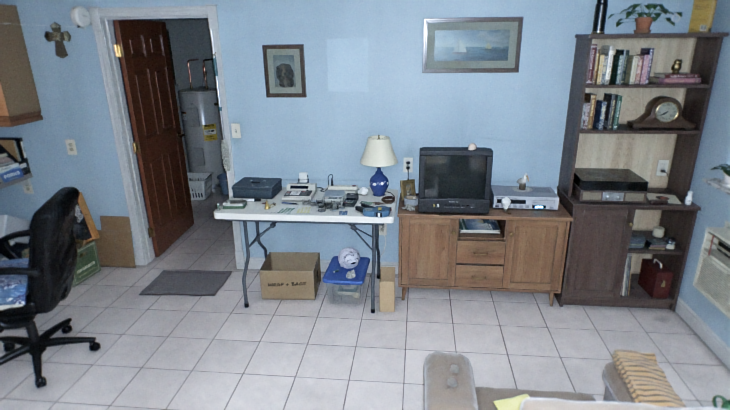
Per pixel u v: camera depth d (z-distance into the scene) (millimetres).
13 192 4046
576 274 3336
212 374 2785
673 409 1088
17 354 2801
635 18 2950
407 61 3370
